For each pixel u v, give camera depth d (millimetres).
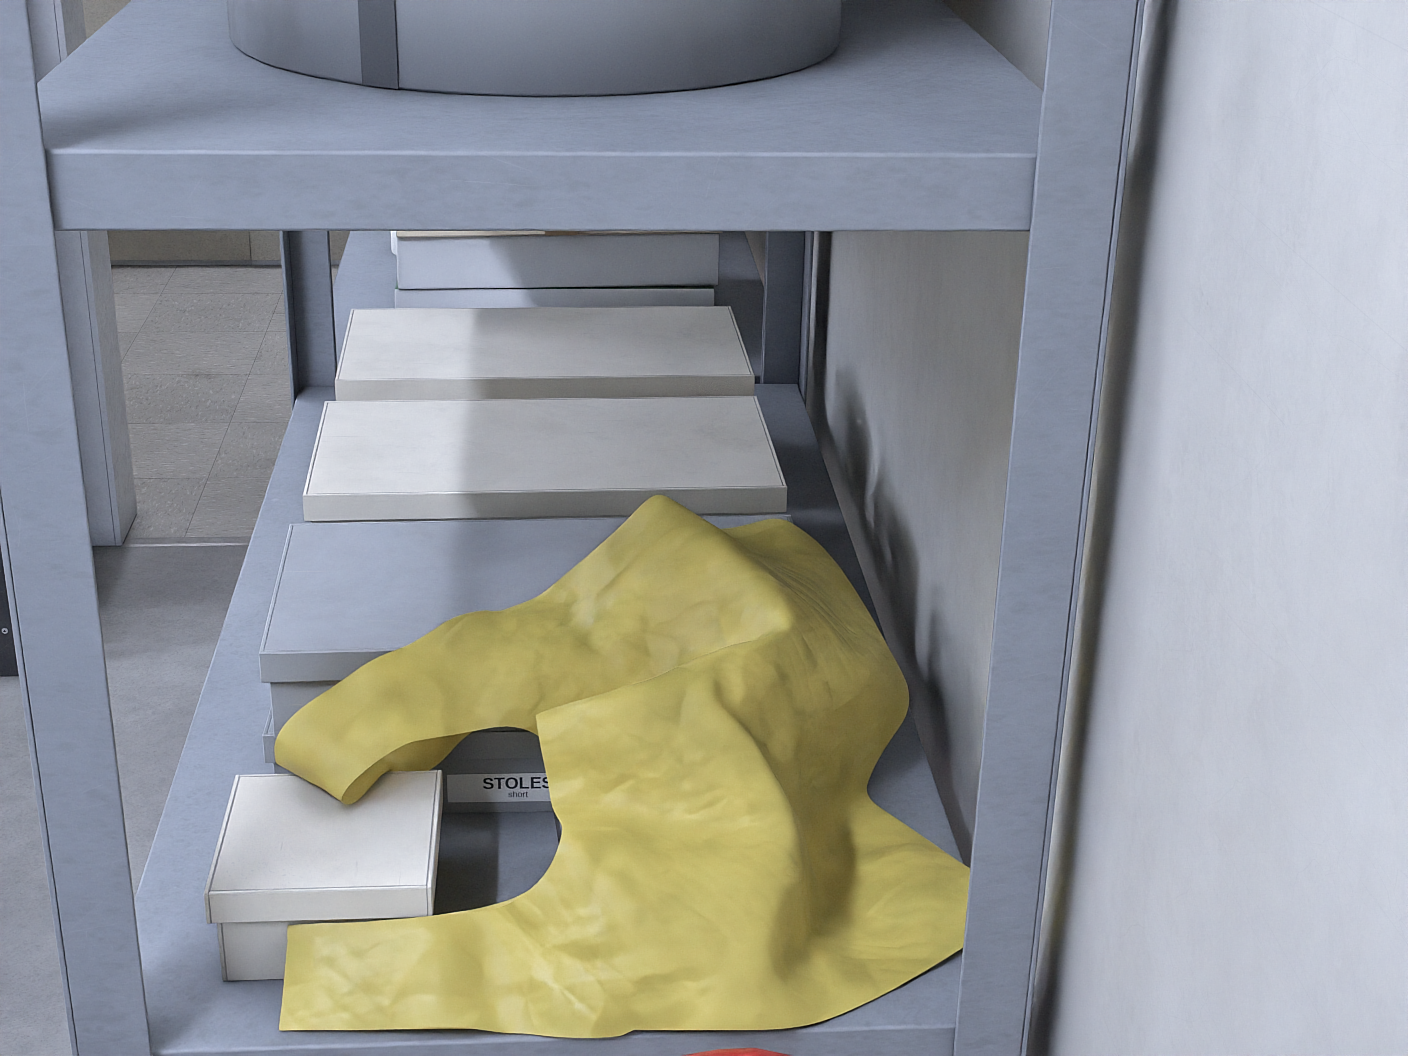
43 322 752
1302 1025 635
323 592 1099
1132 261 810
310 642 1044
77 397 3487
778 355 1736
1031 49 974
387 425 1334
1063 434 807
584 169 749
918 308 1279
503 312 1565
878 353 1436
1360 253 582
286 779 1020
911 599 1316
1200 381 727
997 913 905
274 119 783
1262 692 667
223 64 881
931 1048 939
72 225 742
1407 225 550
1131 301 812
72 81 840
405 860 955
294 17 853
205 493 3841
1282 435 646
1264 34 658
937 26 1014
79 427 3510
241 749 1150
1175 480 757
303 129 768
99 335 3449
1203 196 721
